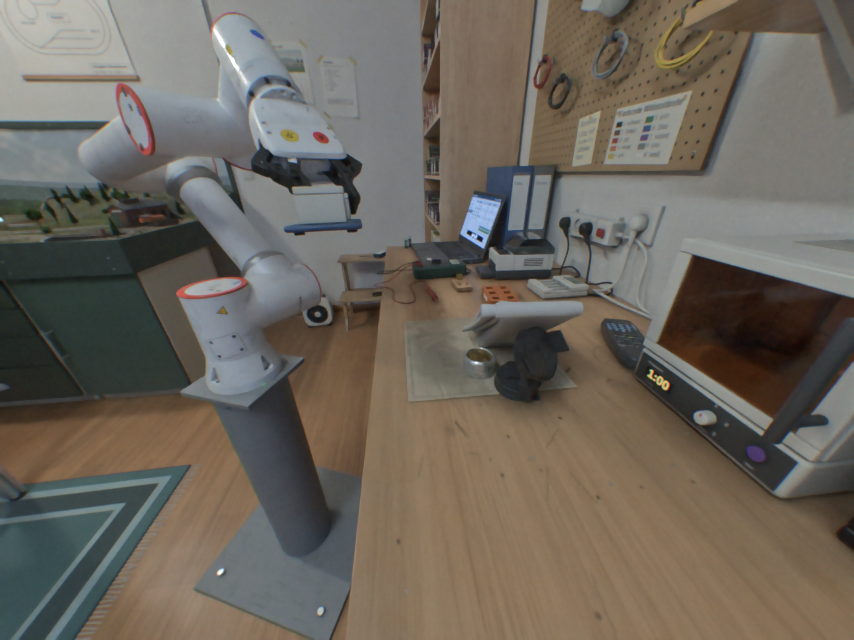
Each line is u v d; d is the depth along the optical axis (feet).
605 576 0.804
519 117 4.167
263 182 6.762
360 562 0.841
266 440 2.228
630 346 1.706
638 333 1.842
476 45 3.751
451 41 3.707
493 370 1.584
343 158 1.299
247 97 1.255
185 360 4.962
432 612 0.743
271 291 2.057
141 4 5.280
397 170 6.947
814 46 1.311
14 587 2.799
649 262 2.250
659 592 0.772
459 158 4.324
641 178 2.275
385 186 7.077
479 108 4.066
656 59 1.881
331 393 5.245
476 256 3.643
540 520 0.935
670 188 2.040
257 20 5.535
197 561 2.982
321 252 7.629
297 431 2.463
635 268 2.388
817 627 0.709
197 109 1.353
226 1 5.377
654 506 0.969
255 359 2.033
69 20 5.265
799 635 0.697
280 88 1.224
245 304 1.910
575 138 2.958
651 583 0.789
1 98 5.645
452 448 1.184
